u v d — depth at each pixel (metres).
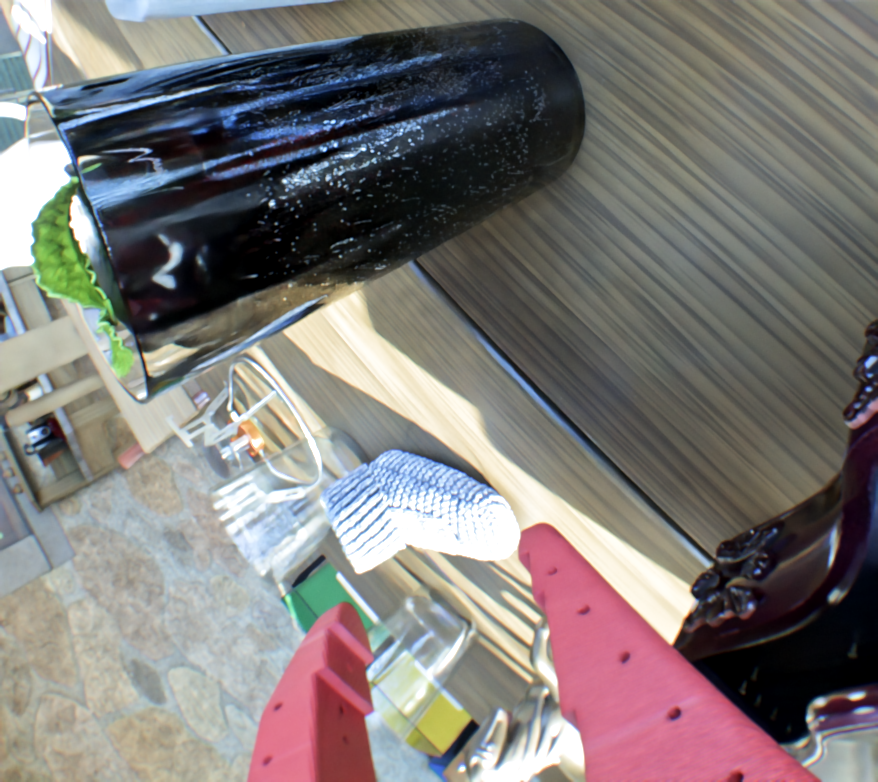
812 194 0.141
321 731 0.059
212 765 1.297
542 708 0.211
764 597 0.092
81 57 0.528
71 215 0.097
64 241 0.093
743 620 0.091
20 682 1.217
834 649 0.085
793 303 0.152
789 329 0.154
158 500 1.900
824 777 0.052
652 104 0.164
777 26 0.136
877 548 0.076
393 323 0.280
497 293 0.227
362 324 0.300
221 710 1.446
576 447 0.224
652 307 0.183
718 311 0.168
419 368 0.278
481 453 0.267
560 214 0.196
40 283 0.086
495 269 0.224
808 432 0.158
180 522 1.879
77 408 1.560
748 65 0.143
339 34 0.245
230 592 1.766
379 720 1.612
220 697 1.479
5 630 1.314
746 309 0.162
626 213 0.180
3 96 2.392
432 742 1.367
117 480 1.884
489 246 0.222
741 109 0.148
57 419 1.478
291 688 0.068
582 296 0.200
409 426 0.302
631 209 0.178
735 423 0.174
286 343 0.372
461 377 0.258
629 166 0.175
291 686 0.068
